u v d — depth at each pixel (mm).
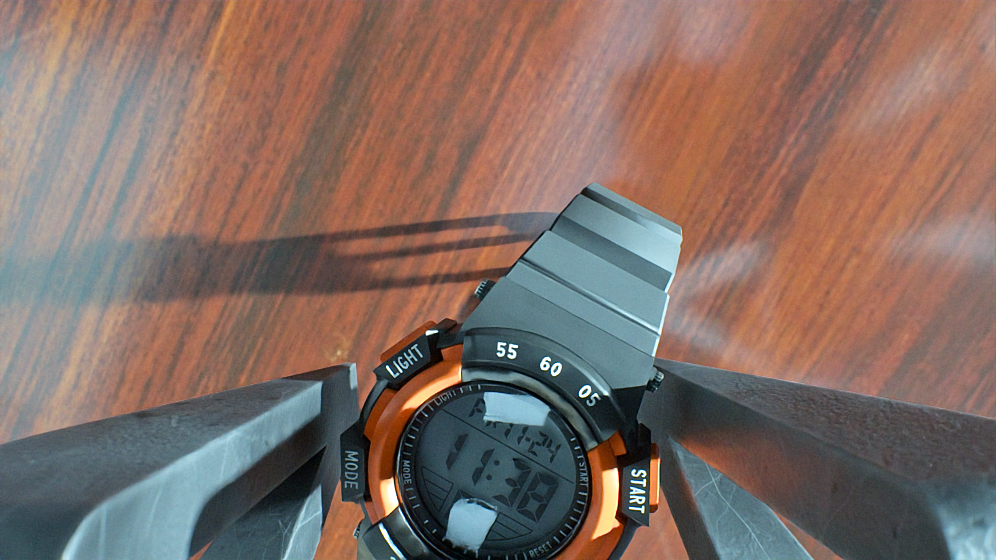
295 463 101
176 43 184
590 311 109
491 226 175
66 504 58
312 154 181
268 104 182
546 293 110
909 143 157
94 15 187
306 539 107
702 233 167
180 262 191
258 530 102
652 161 167
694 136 165
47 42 190
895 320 162
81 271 196
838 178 161
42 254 198
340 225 182
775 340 167
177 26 183
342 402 123
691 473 110
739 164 164
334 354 186
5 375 204
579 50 167
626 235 119
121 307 195
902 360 163
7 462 68
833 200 161
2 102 194
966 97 155
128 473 66
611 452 104
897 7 155
